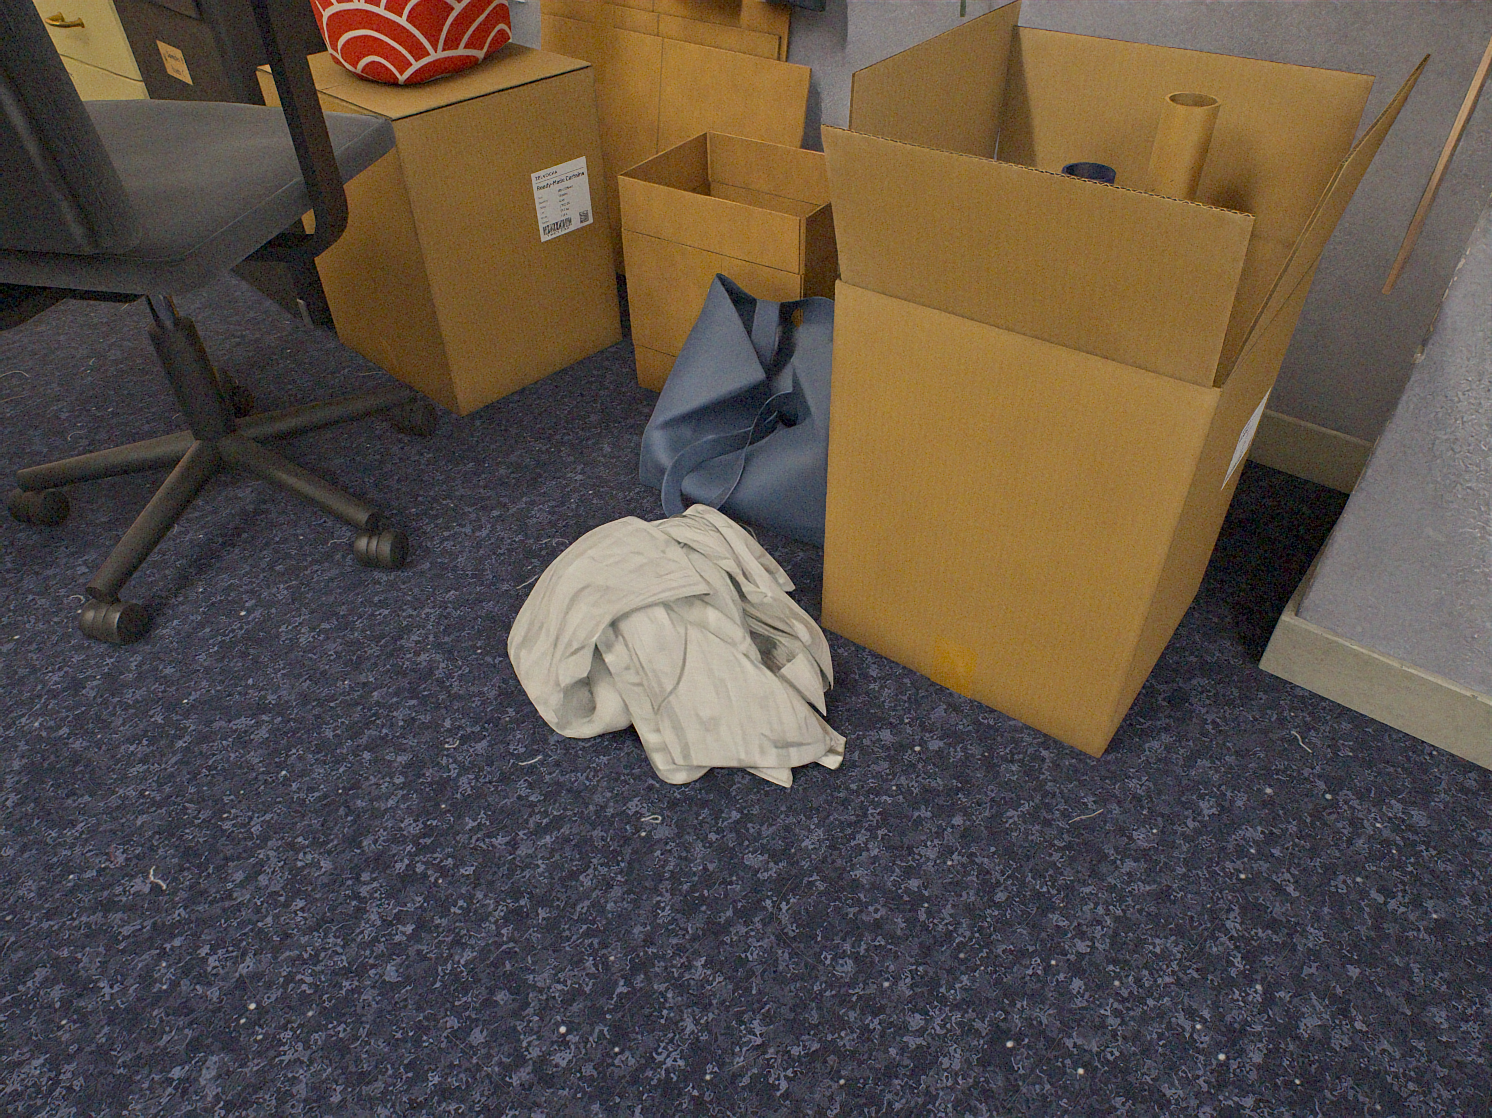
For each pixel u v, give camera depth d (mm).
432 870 945
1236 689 1099
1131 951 873
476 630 1189
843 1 1467
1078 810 984
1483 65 771
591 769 1031
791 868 940
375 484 1415
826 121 1590
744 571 1052
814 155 1453
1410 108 1109
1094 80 962
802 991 851
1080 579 920
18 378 1656
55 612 1224
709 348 1316
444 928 900
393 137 1213
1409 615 993
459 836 973
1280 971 857
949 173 740
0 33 746
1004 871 934
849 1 1461
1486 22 1032
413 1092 794
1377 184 1165
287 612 1217
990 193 732
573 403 1570
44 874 948
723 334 1312
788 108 1565
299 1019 840
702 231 1363
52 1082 804
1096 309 757
